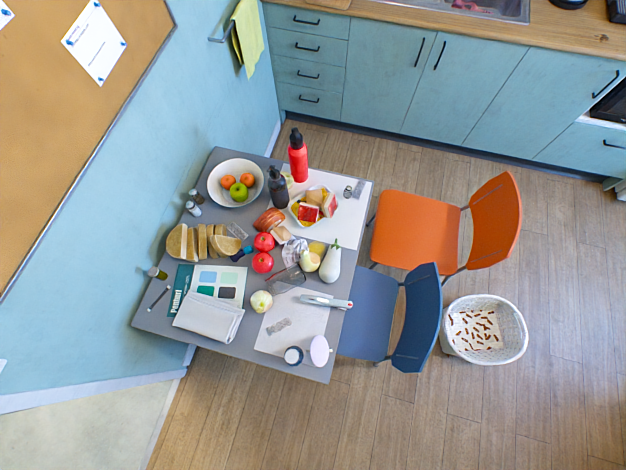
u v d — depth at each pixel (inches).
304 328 40.97
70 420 62.70
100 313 37.05
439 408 62.76
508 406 62.76
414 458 59.64
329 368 39.13
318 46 64.32
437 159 85.36
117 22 29.28
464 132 75.36
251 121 68.49
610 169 73.98
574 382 64.26
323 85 73.51
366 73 67.36
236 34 49.57
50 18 23.56
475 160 85.10
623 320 68.80
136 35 31.80
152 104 37.10
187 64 41.75
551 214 78.72
